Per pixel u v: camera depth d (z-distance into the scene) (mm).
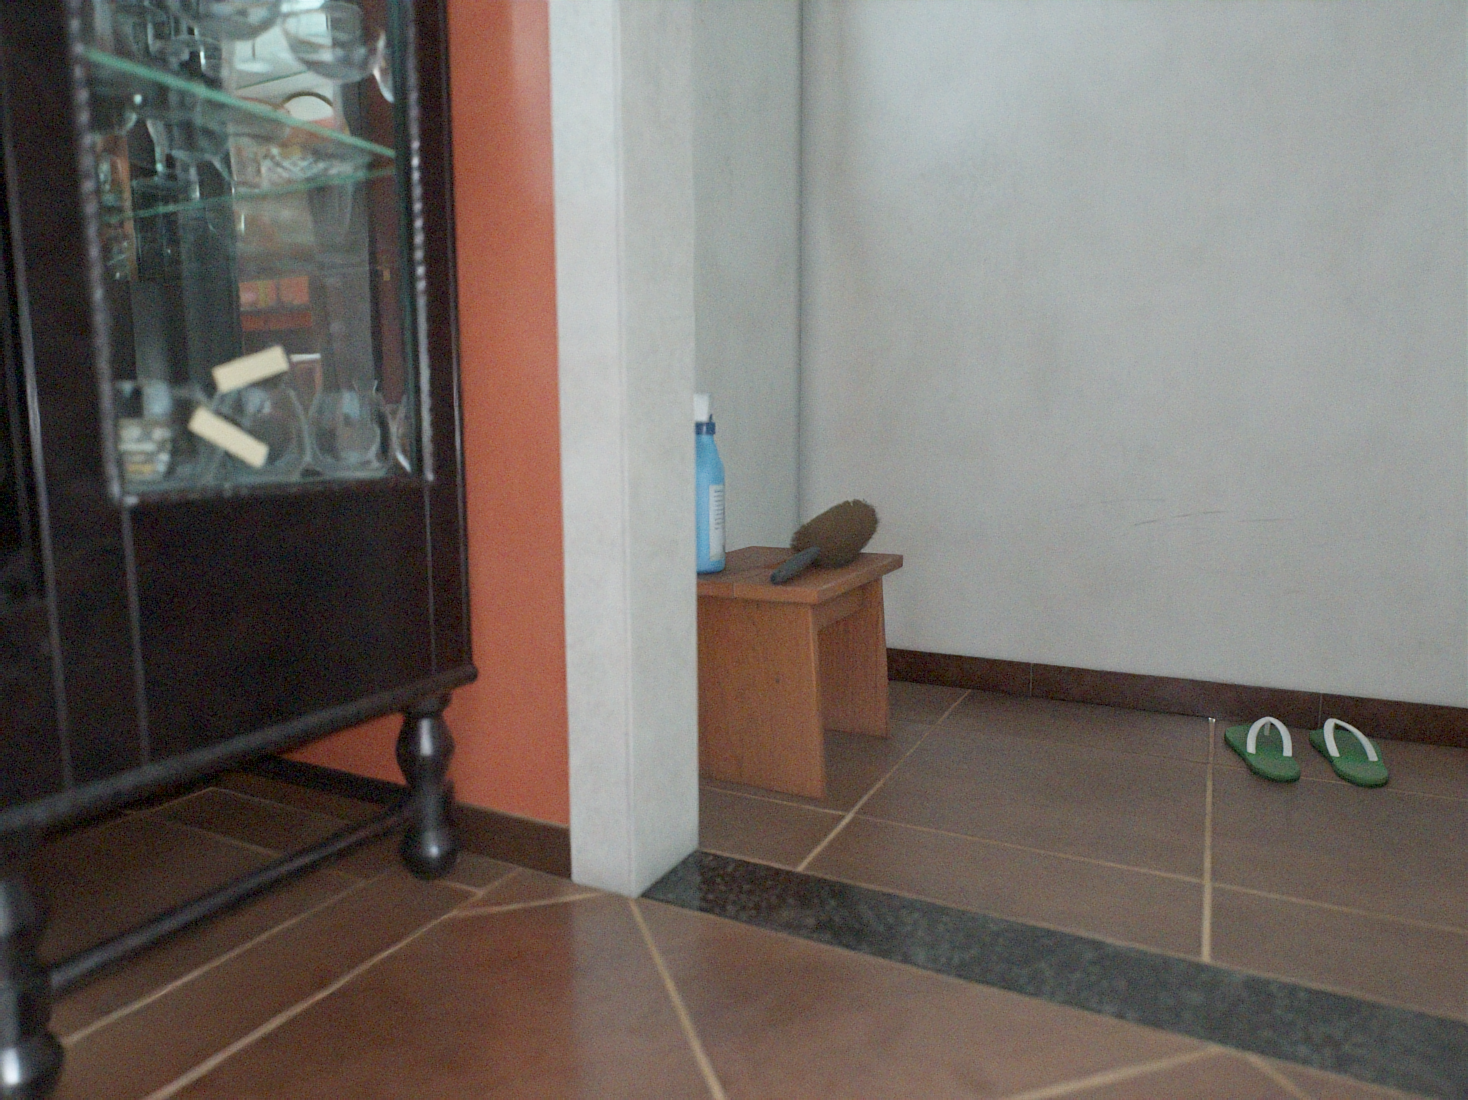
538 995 860
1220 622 1652
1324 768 1424
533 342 1022
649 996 859
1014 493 1785
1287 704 1613
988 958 918
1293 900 1028
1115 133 1639
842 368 1910
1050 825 1224
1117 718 1672
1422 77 1442
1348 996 854
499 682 1099
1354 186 1496
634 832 1028
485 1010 838
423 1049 786
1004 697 1803
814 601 1240
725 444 1671
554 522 1037
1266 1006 840
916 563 1886
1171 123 1600
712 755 1379
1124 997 854
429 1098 729
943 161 1775
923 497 1865
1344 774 1373
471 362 1064
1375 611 1547
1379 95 1468
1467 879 1075
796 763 1319
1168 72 1593
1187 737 1569
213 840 1188
